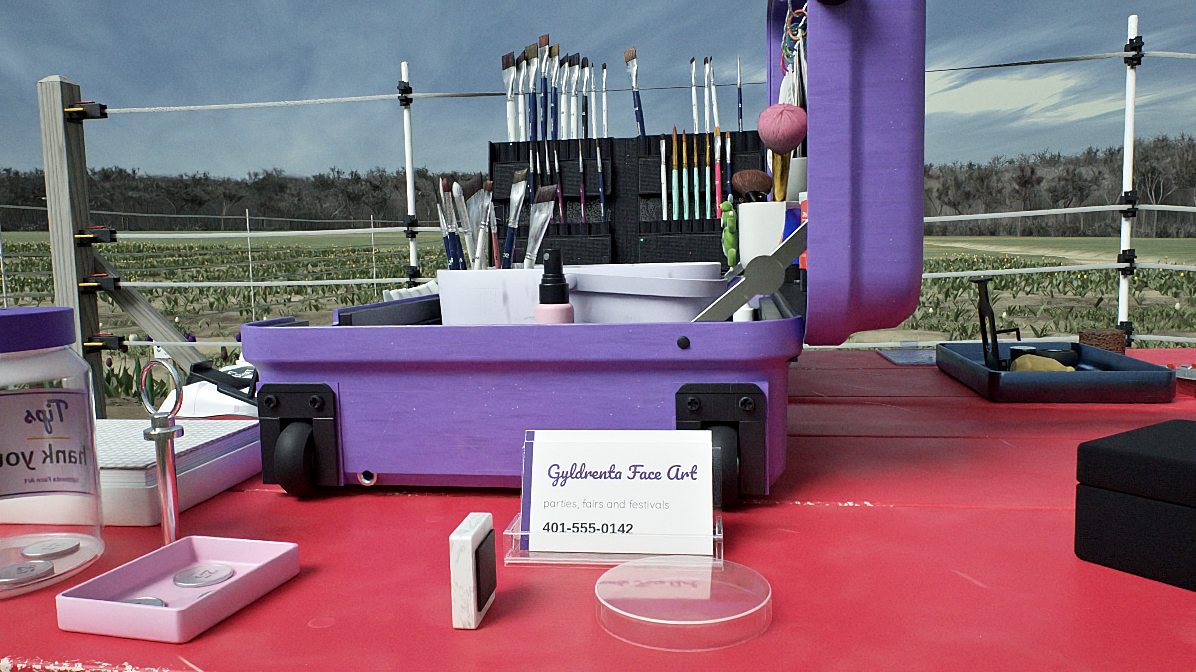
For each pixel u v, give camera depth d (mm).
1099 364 892
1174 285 13879
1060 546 402
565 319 685
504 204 1214
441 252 30063
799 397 813
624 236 1184
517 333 475
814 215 437
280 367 505
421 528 453
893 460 569
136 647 321
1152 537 358
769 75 1112
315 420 504
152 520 466
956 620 327
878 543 412
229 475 538
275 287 16189
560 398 483
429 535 441
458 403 493
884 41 431
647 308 716
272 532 452
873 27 431
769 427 474
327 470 506
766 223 874
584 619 336
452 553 326
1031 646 304
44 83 2864
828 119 431
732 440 460
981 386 787
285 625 337
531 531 407
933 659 297
